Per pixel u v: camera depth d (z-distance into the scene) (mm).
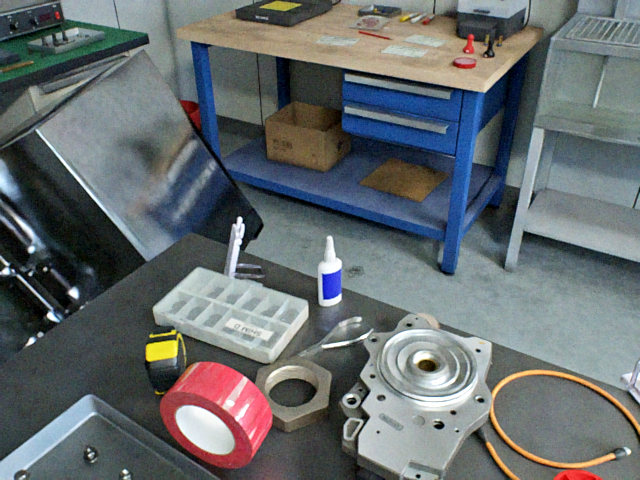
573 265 2384
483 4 2147
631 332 2056
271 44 2183
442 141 2052
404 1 2577
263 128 3374
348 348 860
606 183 2506
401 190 2514
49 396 792
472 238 2556
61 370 831
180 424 687
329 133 2589
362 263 2413
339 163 2743
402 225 2339
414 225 2307
